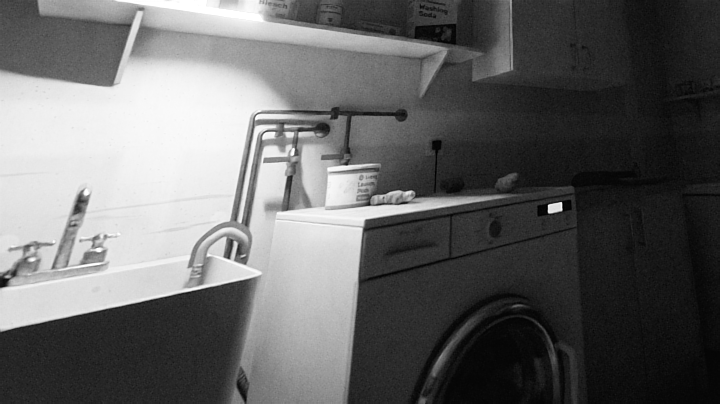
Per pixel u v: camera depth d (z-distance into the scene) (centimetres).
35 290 97.6
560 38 224.4
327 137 160.2
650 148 309.7
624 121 296.3
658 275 191.7
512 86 232.3
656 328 181.0
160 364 76.7
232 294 85.7
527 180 221.8
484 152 207.8
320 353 95.4
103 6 114.5
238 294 86.3
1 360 65.2
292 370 103.0
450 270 105.8
